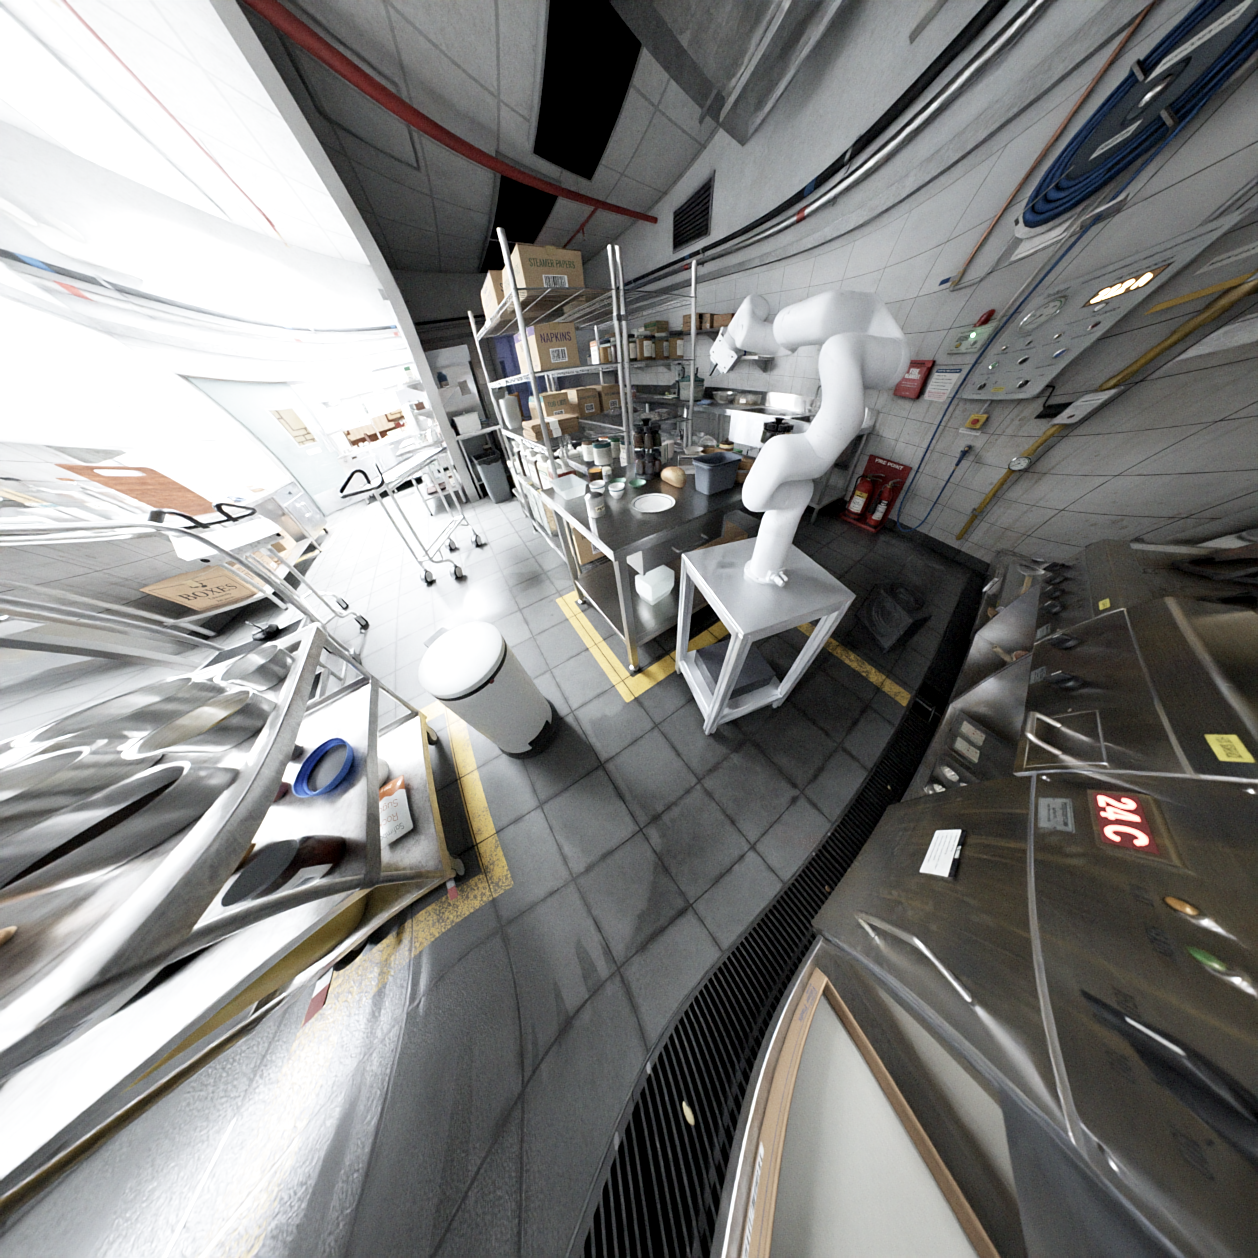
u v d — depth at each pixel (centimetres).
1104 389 117.2
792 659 143.4
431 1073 55.5
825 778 100.1
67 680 163.2
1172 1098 24.3
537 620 177.4
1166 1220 23.0
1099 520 133.3
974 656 110.2
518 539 258.6
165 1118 59.2
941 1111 41.8
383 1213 49.8
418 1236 48.5
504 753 116.2
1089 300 112.4
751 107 148.5
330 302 291.3
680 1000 59.4
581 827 95.2
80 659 158.2
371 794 61.8
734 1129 50.4
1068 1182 24.9
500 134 179.7
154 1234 53.5
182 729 46.4
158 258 247.5
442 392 275.0
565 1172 49.0
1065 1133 25.7
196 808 38.4
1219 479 115.4
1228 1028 24.6
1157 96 100.4
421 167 197.0
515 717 98.8
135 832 35.3
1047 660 59.8
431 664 82.4
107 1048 41.1
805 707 123.4
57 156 227.1
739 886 78.1
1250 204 98.7
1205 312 105.0
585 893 79.4
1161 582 64.0
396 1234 48.9
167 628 172.6
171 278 252.1
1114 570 66.4
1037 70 113.8
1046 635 66.5
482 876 82.3
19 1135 38.8
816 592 74.4
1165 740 36.5
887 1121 42.2
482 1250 47.3
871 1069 44.6
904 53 132.4
